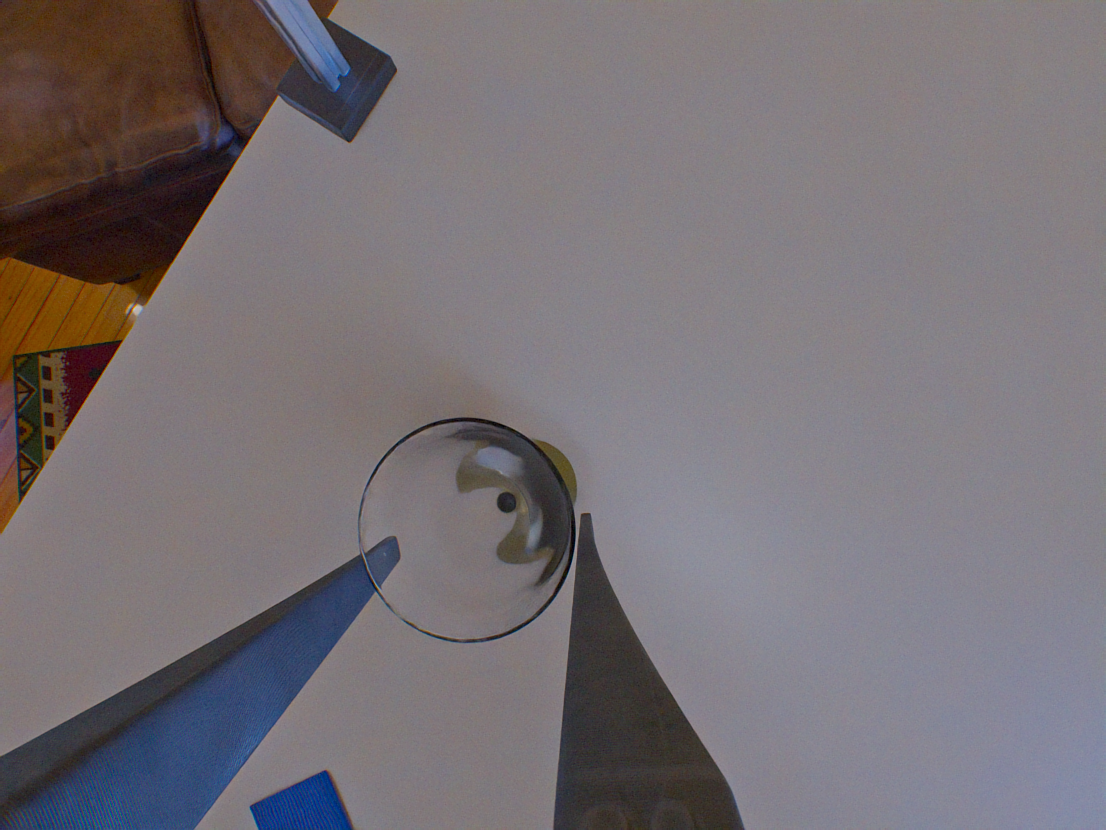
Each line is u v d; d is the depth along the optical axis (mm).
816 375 264
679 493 270
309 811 286
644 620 270
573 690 65
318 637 121
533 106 290
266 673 102
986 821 245
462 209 293
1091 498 245
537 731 275
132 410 317
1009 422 251
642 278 278
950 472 253
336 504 296
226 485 306
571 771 51
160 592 309
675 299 275
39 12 764
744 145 273
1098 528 244
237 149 853
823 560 260
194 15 794
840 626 257
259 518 302
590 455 278
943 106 261
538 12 292
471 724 280
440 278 293
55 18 762
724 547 266
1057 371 249
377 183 301
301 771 292
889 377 259
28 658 320
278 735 295
